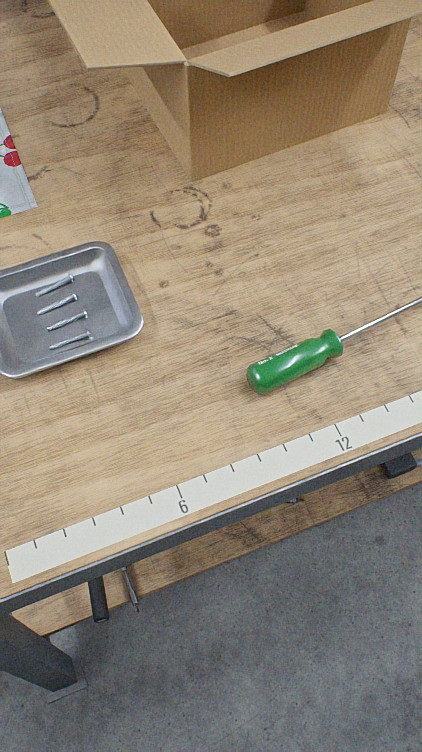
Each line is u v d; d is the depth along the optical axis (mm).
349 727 1346
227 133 749
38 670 1141
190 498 619
